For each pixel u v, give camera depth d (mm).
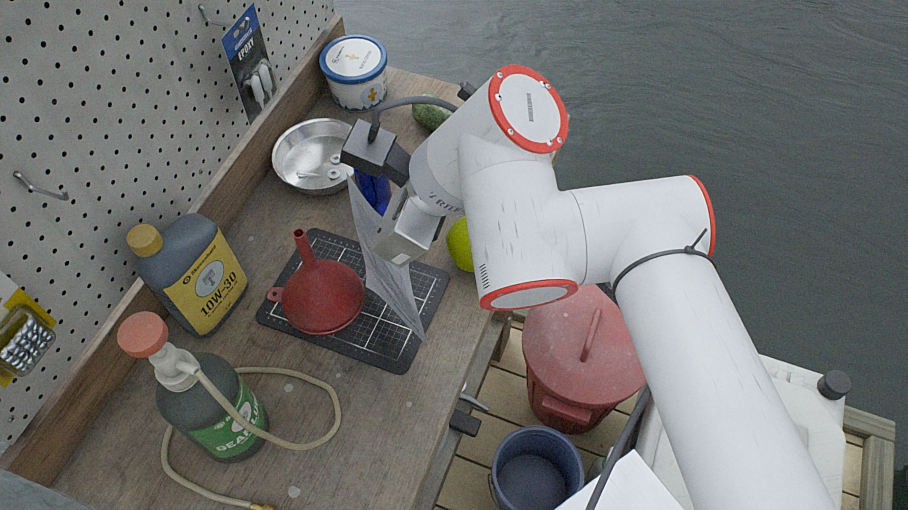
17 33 590
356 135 619
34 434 767
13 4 579
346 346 912
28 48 605
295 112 1106
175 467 830
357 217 835
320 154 1088
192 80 832
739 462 380
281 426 857
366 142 619
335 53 1112
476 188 520
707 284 459
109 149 736
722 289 465
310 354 910
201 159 899
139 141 777
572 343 1453
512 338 1882
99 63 687
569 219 500
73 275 744
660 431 1325
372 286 940
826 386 1368
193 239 810
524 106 524
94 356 823
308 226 1025
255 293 963
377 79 1104
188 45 805
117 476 826
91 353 818
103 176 740
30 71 614
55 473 822
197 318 876
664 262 471
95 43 674
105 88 704
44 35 616
